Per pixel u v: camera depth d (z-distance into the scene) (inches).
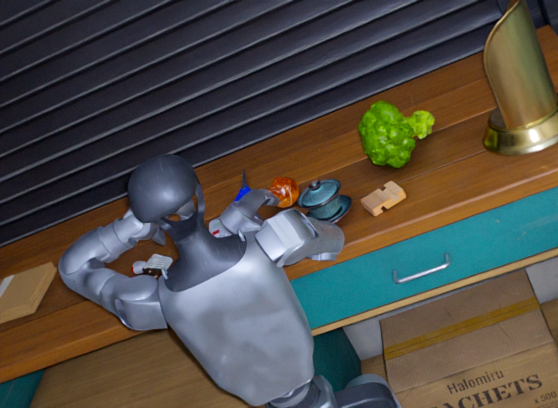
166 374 88.46
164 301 53.30
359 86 88.23
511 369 77.58
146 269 72.66
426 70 86.66
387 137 66.82
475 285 94.28
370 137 67.53
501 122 64.18
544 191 60.96
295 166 78.45
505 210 61.99
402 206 64.26
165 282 53.88
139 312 54.29
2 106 90.88
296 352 55.82
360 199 68.01
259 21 84.83
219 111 90.12
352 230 64.69
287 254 53.44
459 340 81.28
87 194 97.14
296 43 86.04
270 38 85.40
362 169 72.05
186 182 50.04
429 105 76.21
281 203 71.51
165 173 49.72
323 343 88.80
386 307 67.56
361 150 75.02
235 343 54.49
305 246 53.58
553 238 63.13
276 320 54.21
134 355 94.37
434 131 71.84
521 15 58.66
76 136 93.12
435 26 84.37
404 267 65.23
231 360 55.17
